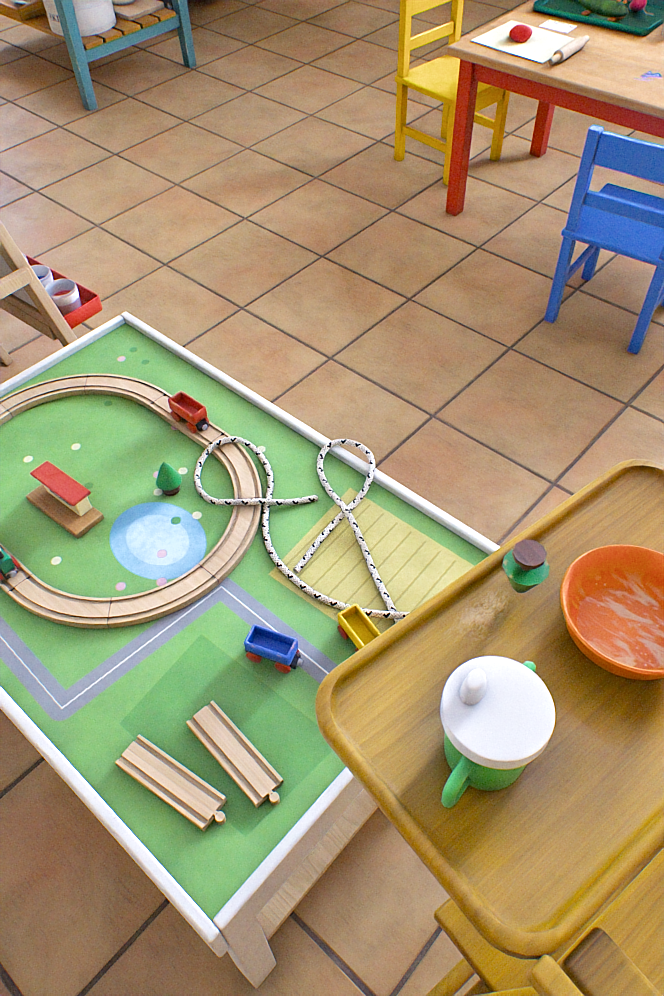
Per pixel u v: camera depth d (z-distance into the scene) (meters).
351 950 1.178
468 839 0.560
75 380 1.331
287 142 2.884
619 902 0.690
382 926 1.198
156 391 1.312
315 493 1.166
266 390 2.001
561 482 1.770
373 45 3.451
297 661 0.968
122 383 1.323
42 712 0.950
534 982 0.500
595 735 0.608
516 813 0.571
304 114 3.031
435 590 1.048
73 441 1.252
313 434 1.231
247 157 2.818
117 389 1.318
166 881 0.811
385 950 1.177
